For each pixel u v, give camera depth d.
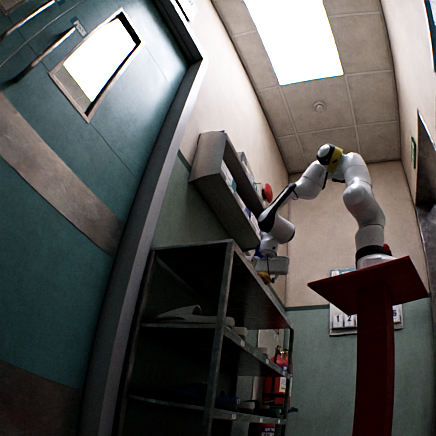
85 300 0.934
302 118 2.996
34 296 0.754
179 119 1.431
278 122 3.082
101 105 1.068
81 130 0.973
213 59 1.946
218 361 0.845
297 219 3.305
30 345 0.709
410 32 1.427
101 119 1.068
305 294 2.847
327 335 2.564
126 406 0.903
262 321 1.656
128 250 1.089
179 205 1.379
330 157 1.361
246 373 1.558
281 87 2.729
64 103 0.896
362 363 0.889
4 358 0.619
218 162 1.462
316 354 2.512
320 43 2.268
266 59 2.498
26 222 0.757
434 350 2.105
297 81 2.636
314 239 3.109
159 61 1.460
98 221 1.029
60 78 2.741
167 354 1.163
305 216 3.288
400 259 0.847
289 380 1.545
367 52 2.244
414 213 2.815
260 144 2.716
